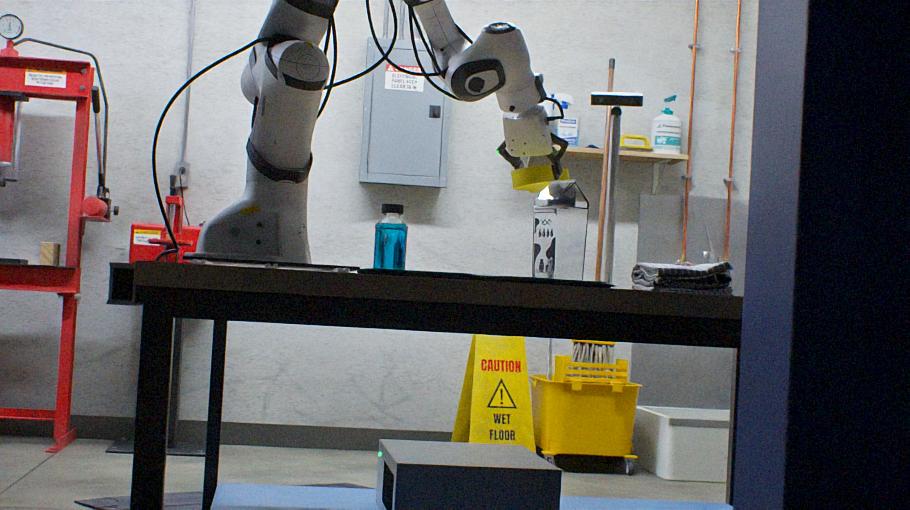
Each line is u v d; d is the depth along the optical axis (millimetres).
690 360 6125
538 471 2571
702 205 6149
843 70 793
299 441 5892
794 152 800
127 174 5827
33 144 5779
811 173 789
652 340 1430
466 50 2707
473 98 2708
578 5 6104
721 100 6180
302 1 2351
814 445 786
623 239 6105
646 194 6116
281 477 4918
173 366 5510
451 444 2920
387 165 5846
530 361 6037
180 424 5828
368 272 1416
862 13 796
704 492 5179
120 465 4992
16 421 5739
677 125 6000
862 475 789
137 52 5845
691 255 6137
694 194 6153
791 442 784
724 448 5510
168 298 1365
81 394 5781
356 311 1389
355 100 5963
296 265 2243
